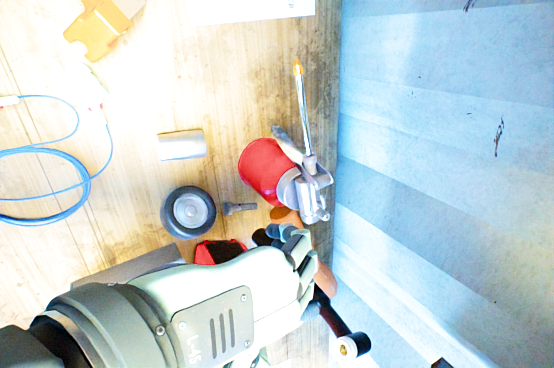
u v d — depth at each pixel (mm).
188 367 131
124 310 109
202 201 361
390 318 527
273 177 339
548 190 276
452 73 289
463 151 336
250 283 152
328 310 321
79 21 235
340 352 281
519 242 308
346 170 510
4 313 327
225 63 337
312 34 373
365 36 368
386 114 402
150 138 330
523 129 262
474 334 346
